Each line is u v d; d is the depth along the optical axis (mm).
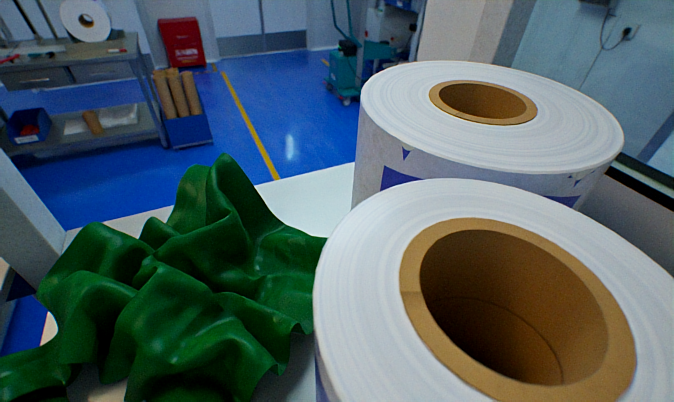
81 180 2603
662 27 2156
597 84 2582
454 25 572
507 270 180
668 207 372
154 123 2789
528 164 217
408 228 169
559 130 253
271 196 451
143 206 2389
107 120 2848
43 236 347
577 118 270
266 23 4780
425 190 193
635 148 2460
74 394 262
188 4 4217
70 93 3825
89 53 2372
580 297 147
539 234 168
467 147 231
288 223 412
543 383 164
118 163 2788
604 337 128
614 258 157
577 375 134
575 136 247
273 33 4904
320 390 151
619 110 2492
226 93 3919
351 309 134
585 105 289
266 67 4614
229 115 3494
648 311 136
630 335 127
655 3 2158
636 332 129
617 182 412
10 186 315
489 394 110
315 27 5050
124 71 2449
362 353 120
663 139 1472
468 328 226
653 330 130
